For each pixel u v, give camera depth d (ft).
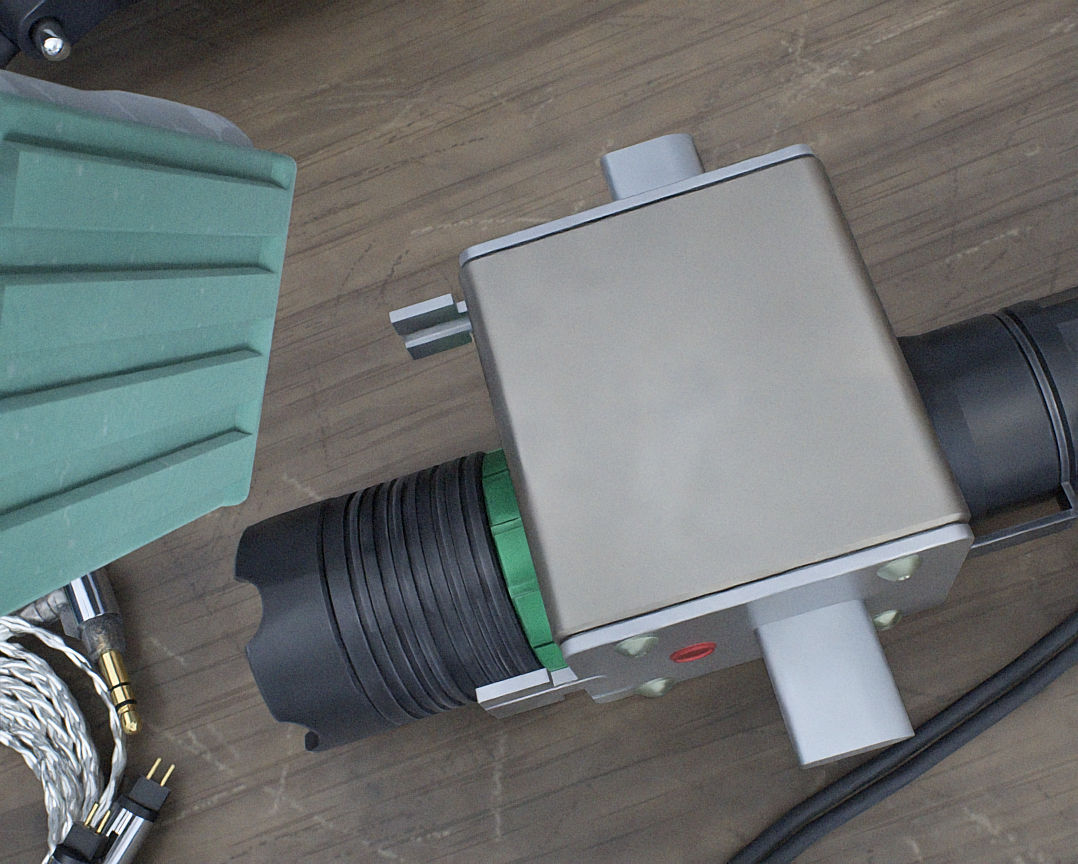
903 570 0.418
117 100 0.186
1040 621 0.588
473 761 0.620
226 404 0.217
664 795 0.595
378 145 0.763
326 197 0.758
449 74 0.771
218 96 0.802
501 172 0.738
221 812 0.638
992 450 0.527
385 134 0.765
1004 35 0.700
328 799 0.628
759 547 0.421
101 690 0.663
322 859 0.619
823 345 0.446
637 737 0.607
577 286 0.470
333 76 0.789
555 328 0.465
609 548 0.429
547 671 0.448
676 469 0.436
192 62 0.817
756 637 0.462
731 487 0.431
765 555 0.420
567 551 0.431
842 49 0.718
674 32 0.747
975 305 0.648
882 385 0.436
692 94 0.729
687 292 0.462
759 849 0.571
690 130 0.721
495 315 0.471
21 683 0.672
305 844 0.623
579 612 0.423
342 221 0.749
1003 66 0.693
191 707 0.661
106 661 0.655
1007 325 0.545
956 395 0.530
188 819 0.640
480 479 0.564
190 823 0.639
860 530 0.418
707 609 0.418
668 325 0.458
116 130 0.165
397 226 0.740
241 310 0.215
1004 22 0.703
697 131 0.720
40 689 0.668
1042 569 0.596
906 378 0.438
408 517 0.553
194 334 0.203
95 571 0.675
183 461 0.203
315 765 0.636
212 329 0.210
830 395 0.438
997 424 0.526
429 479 0.570
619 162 0.538
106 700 0.659
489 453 0.581
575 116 0.741
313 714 0.554
